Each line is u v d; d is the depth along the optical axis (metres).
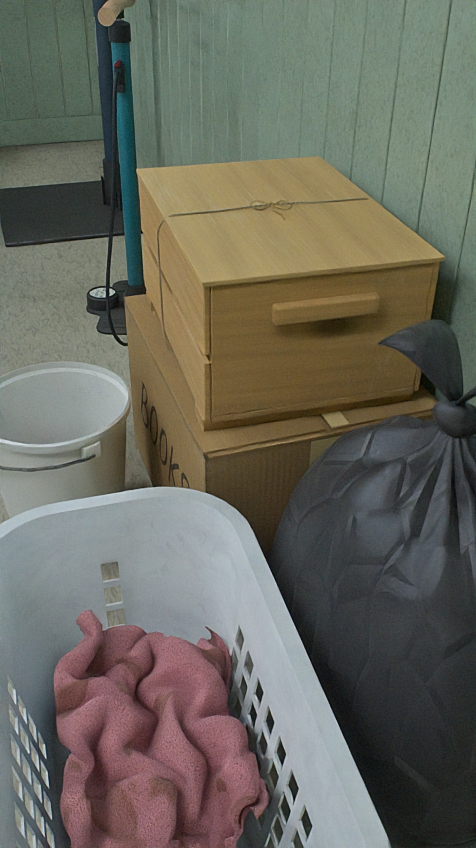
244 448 0.904
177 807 0.696
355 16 1.049
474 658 0.645
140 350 1.161
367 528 0.694
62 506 0.869
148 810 0.673
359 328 0.888
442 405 0.675
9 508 1.132
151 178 1.068
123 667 0.797
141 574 0.924
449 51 0.861
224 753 0.741
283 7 1.273
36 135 2.859
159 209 0.971
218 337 0.844
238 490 0.932
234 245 0.879
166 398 1.038
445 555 0.650
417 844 0.748
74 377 1.194
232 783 0.713
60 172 2.613
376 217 0.958
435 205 0.939
